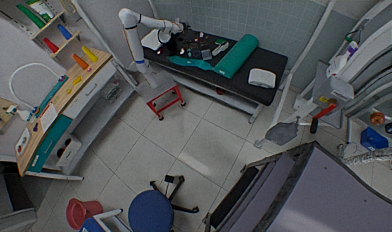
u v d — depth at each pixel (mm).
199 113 1671
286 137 795
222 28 1471
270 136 888
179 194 1306
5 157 852
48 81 1074
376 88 767
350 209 273
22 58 761
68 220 1020
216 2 1231
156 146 1559
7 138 837
